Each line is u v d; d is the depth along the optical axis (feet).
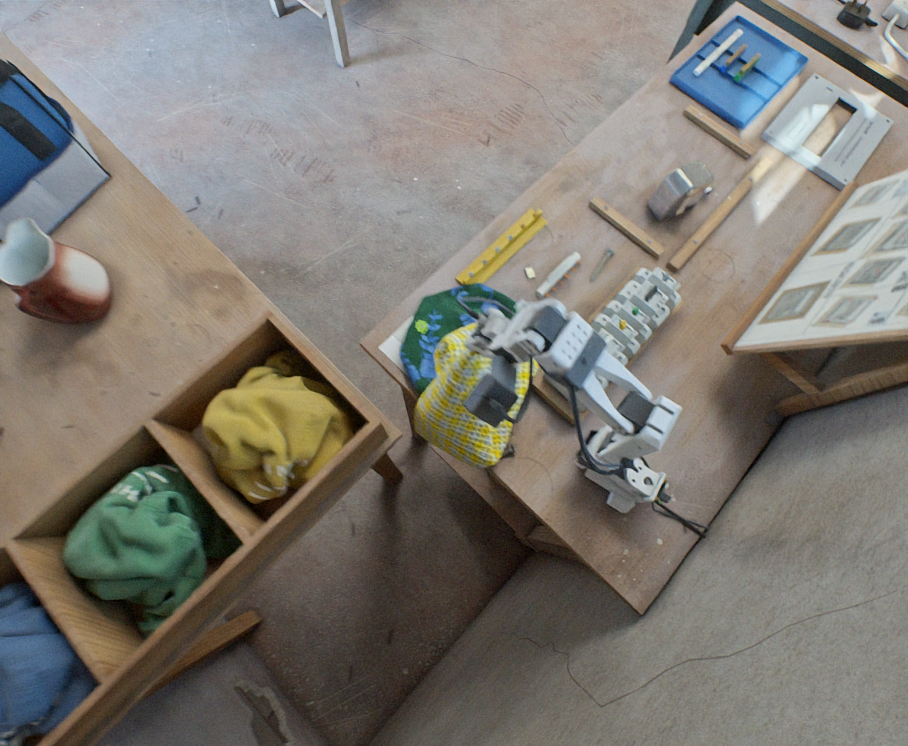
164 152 6.159
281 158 6.160
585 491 2.170
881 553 1.254
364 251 5.757
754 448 2.248
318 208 5.933
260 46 6.781
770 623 1.395
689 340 2.415
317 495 2.115
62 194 2.680
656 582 2.055
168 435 2.050
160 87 6.506
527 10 7.144
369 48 6.813
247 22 6.930
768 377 2.363
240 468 2.028
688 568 2.024
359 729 4.231
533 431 2.251
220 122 6.332
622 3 7.252
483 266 2.445
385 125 6.371
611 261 2.547
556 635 2.653
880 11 3.288
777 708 1.161
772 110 2.918
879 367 1.776
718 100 2.914
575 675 2.133
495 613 4.072
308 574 4.627
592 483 2.182
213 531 2.179
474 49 6.857
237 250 5.724
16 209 2.497
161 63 6.645
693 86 2.945
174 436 2.108
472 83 6.647
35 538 1.979
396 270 5.686
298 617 4.506
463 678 3.418
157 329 2.577
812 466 1.830
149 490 2.080
